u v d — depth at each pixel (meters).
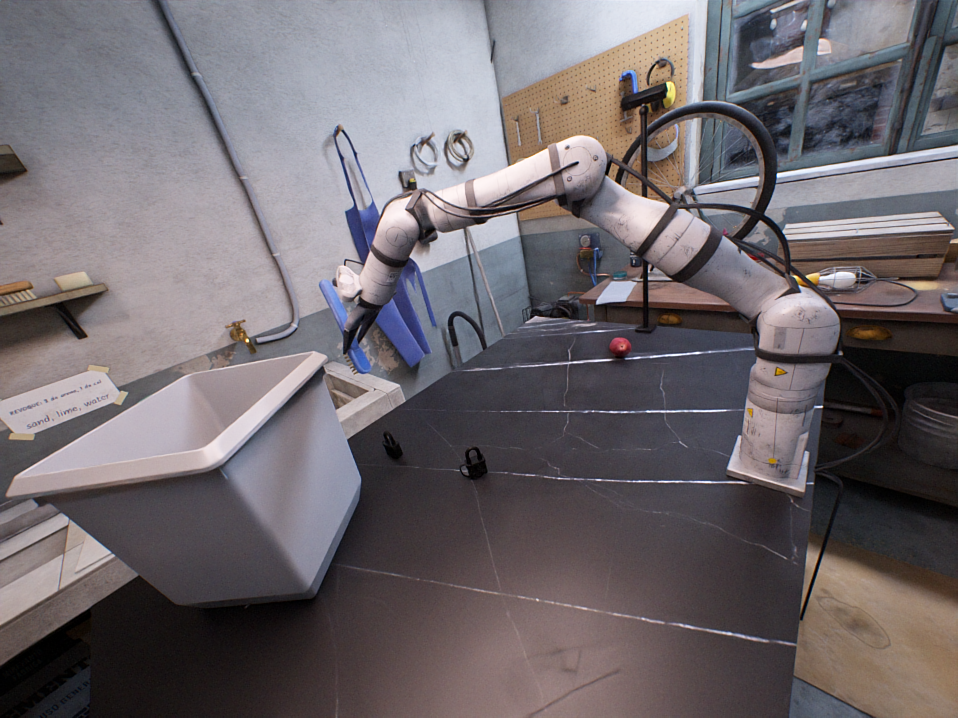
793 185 1.510
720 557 0.552
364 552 0.696
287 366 0.719
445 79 1.902
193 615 0.650
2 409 1.013
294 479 0.595
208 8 1.194
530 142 2.168
